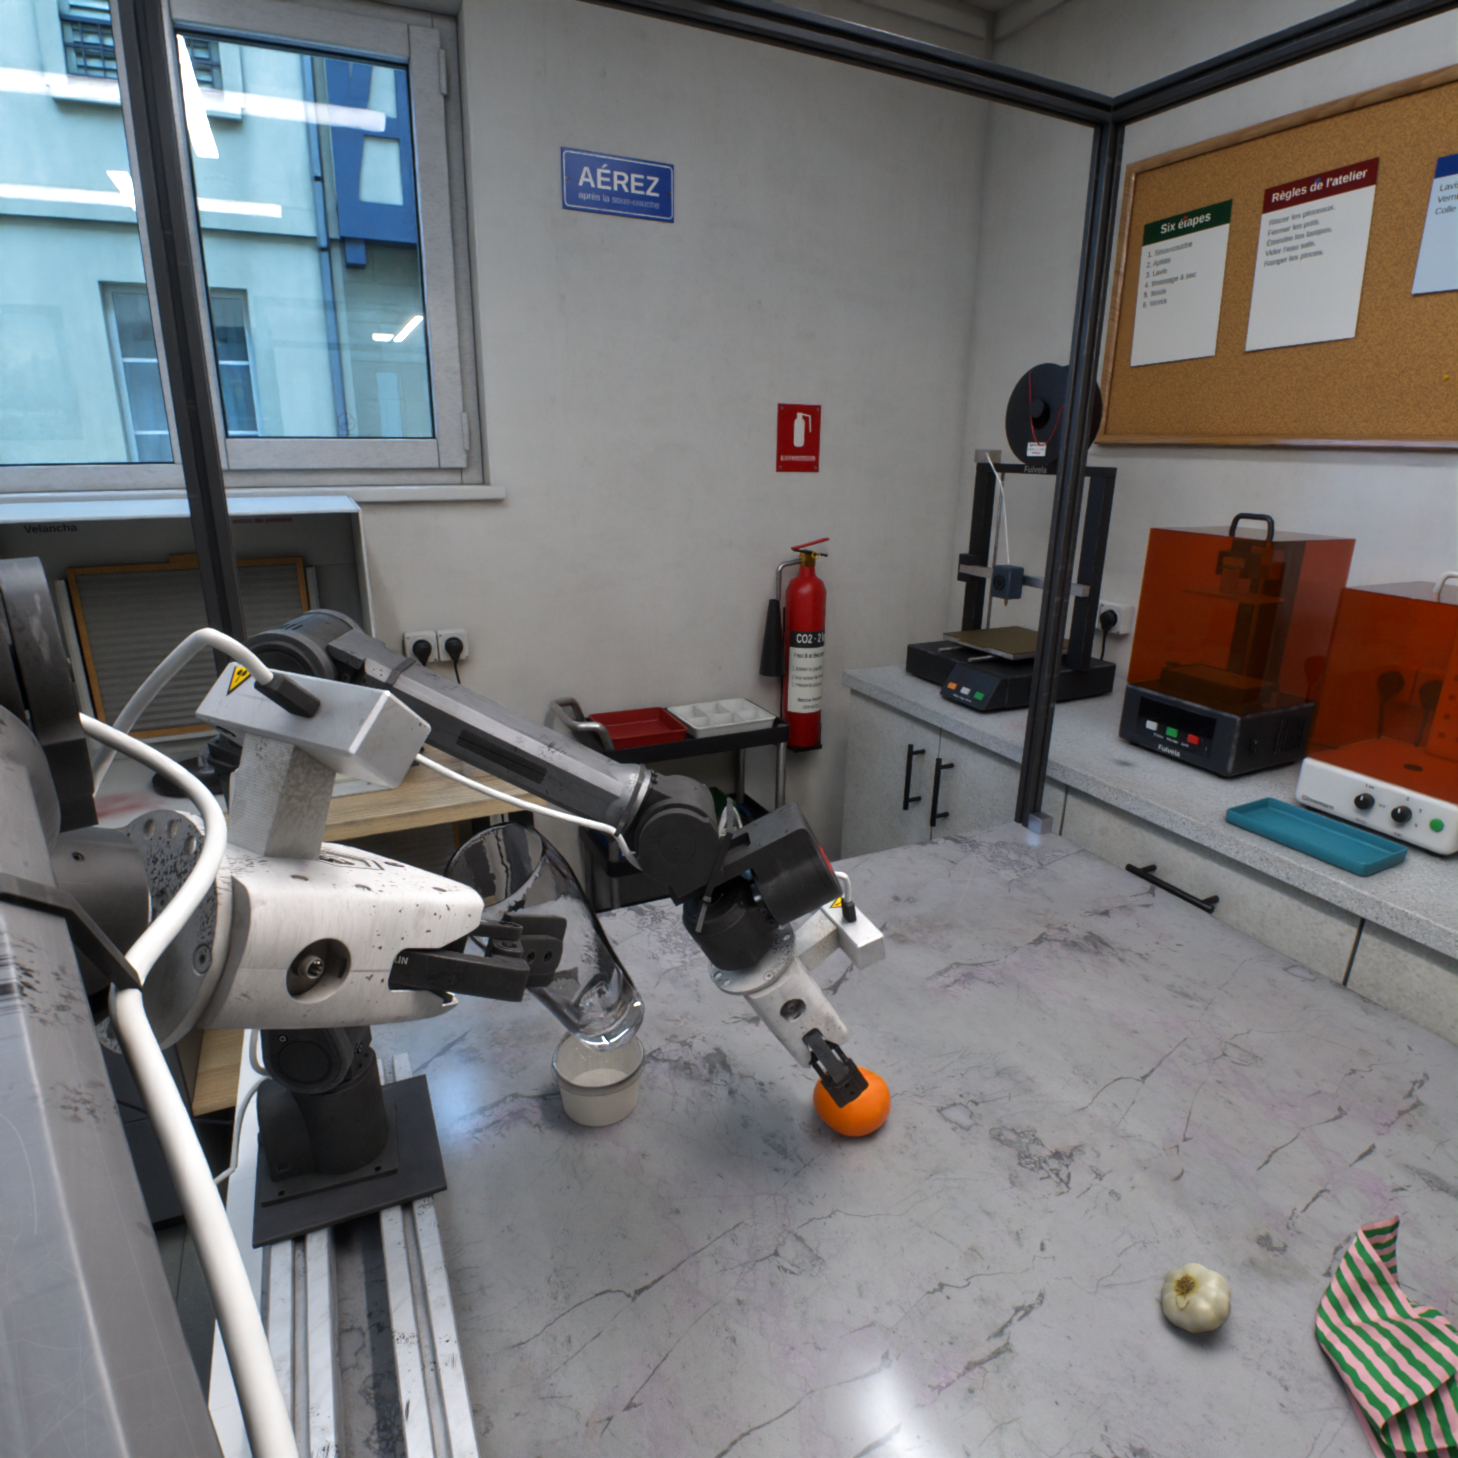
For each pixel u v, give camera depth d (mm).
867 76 2007
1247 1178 714
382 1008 283
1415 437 1400
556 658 2083
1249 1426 521
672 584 2163
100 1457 74
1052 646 1311
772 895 603
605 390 1951
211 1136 1534
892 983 987
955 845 1339
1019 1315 597
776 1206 688
